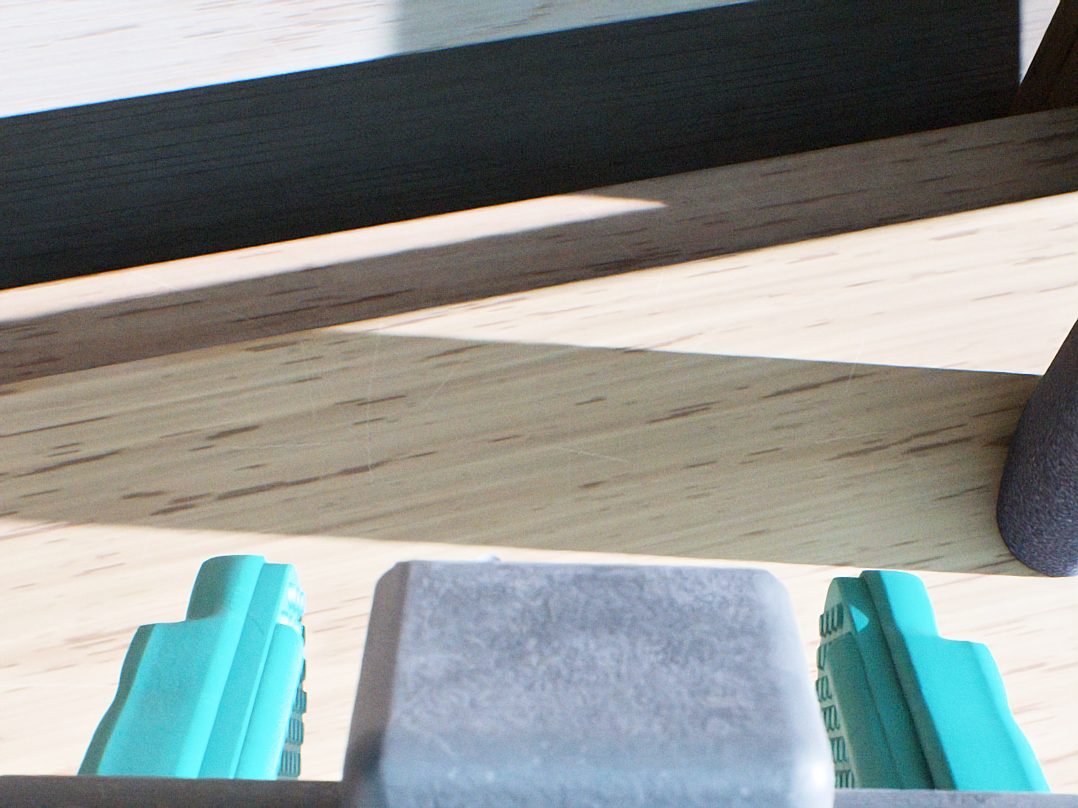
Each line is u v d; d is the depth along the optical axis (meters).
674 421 0.388
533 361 0.388
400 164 0.487
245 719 0.228
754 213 0.443
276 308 0.422
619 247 0.436
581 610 0.172
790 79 0.499
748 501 0.385
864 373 0.396
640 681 0.160
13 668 0.358
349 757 0.152
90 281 0.418
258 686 0.236
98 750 0.219
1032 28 0.508
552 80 0.476
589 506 0.381
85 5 0.364
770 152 0.521
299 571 0.370
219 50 0.384
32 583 0.363
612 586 0.176
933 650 0.249
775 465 0.388
